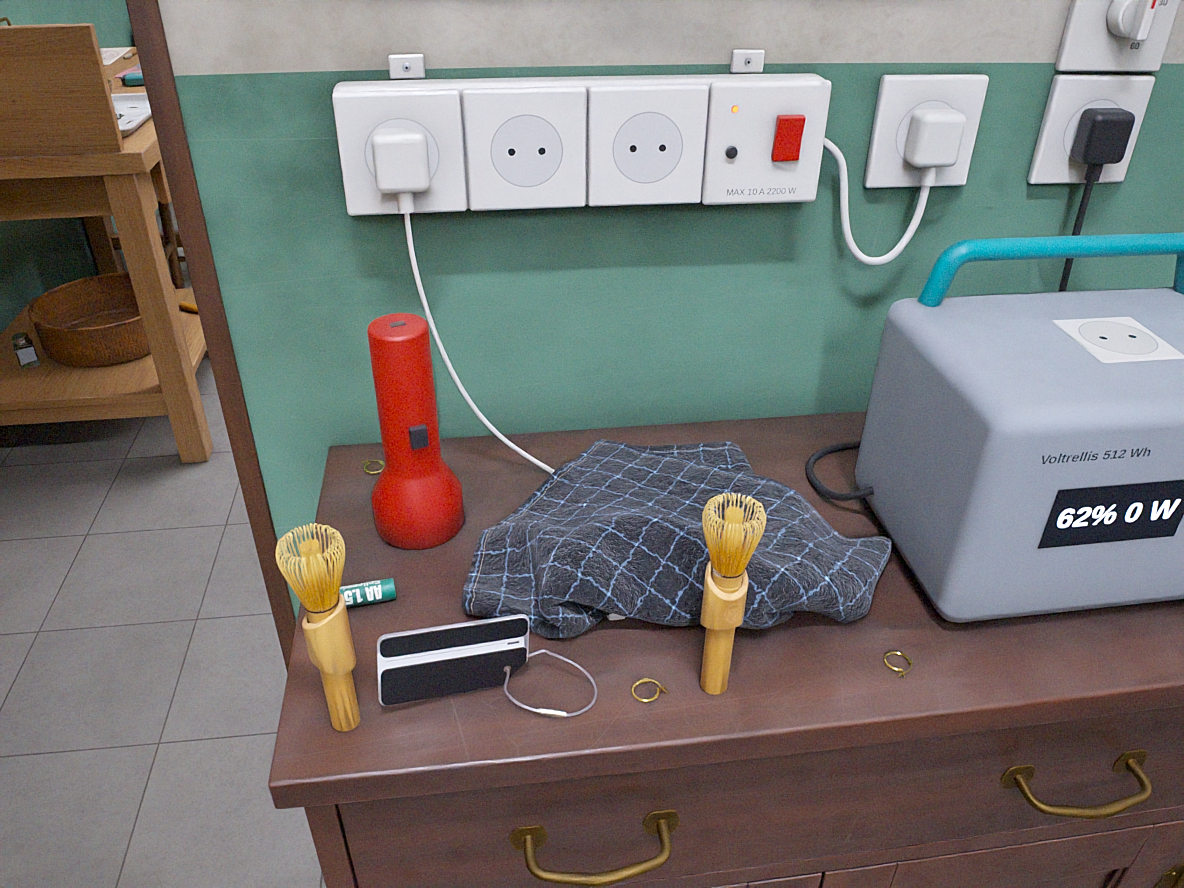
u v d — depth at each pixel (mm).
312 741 520
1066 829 662
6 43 1675
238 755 1520
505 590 614
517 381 771
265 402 749
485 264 710
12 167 1795
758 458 766
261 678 1662
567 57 635
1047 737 593
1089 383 535
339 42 609
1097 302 632
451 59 625
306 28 602
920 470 603
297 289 700
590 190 657
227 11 590
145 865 1350
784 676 566
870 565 609
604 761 523
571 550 586
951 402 557
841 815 608
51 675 1657
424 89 608
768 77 644
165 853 1368
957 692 556
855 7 642
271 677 1665
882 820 618
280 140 639
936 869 665
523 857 584
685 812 581
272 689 1641
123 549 1958
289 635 886
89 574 1889
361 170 627
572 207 695
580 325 750
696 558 584
